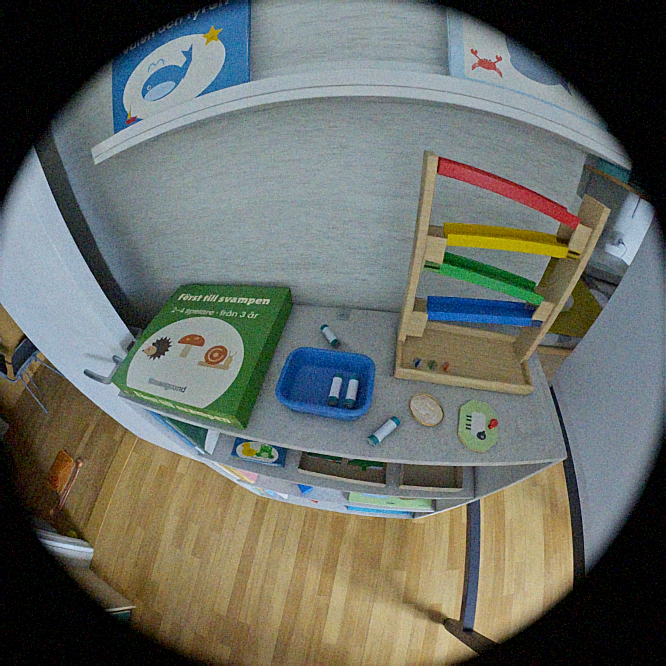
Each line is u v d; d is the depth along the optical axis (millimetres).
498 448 293
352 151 303
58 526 822
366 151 299
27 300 392
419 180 315
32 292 356
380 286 468
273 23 168
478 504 860
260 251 455
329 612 741
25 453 1117
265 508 1109
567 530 783
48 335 516
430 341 424
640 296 245
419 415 339
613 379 310
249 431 340
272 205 384
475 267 323
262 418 354
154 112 229
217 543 967
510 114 156
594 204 180
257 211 395
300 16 160
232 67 194
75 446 1253
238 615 711
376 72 162
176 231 442
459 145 262
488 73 154
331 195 358
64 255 267
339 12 153
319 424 344
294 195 366
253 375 356
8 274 326
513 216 312
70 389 1606
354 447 319
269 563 913
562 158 218
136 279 563
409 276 341
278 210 389
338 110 261
